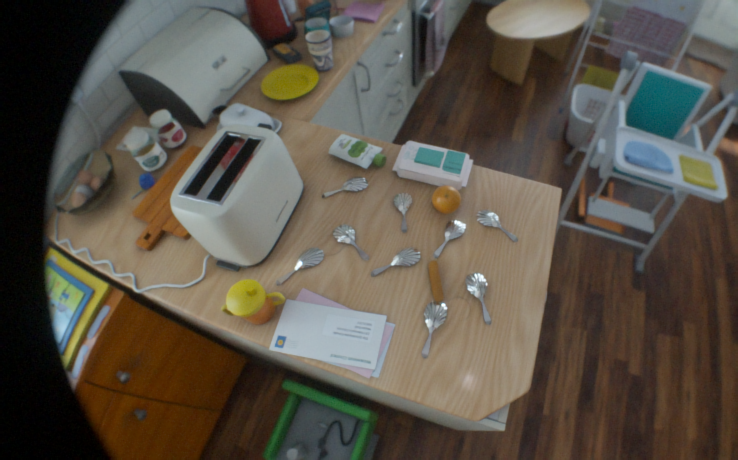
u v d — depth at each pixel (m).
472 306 0.734
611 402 1.469
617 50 2.069
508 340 0.700
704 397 1.482
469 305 0.734
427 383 0.651
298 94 1.033
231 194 0.621
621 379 1.522
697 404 1.466
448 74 2.594
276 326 0.691
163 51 0.883
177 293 0.711
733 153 2.363
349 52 1.183
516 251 0.807
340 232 0.794
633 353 1.585
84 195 0.774
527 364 0.678
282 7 1.117
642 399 1.478
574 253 1.850
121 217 0.801
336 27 1.195
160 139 0.887
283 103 1.032
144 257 0.749
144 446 0.898
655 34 1.917
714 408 1.455
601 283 1.766
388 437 1.368
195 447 1.172
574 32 3.064
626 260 1.843
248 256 0.709
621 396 1.483
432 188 0.890
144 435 0.896
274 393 1.426
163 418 0.976
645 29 1.911
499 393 0.648
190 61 0.907
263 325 0.690
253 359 1.492
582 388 1.498
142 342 0.845
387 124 1.883
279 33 1.159
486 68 2.661
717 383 1.515
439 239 0.813
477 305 0.735
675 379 1.525
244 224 0.649
